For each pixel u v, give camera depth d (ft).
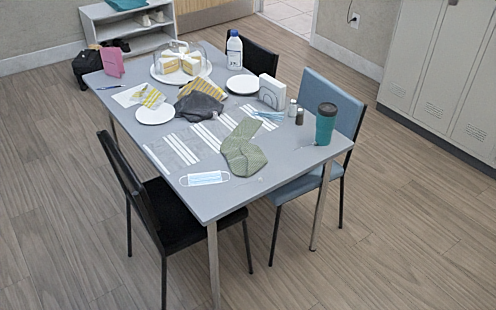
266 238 7.519
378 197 8.342
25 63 12.038
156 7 13.515
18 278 6.829
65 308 6.433
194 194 4.984
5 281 6.783
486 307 6.525
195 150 5.616
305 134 5.922
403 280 6.882
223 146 5.650
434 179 8.765
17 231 7.577
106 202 8.154
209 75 7.186
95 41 11.935
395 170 8.969
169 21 13.019
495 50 7.730
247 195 4.981
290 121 6.163
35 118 10.298
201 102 6.256
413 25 8.922
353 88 11.569
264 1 16.649
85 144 9.534
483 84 8.151
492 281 6.886
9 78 11.777
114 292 6.653
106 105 6.438
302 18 15.355
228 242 7.440
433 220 7.892
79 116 10.385
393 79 9.878
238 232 7.617
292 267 7.052
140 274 6.913
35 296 6.583
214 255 5.453
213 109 6.214
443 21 8.343
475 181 8.732
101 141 5.539
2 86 11.441
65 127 10.026
